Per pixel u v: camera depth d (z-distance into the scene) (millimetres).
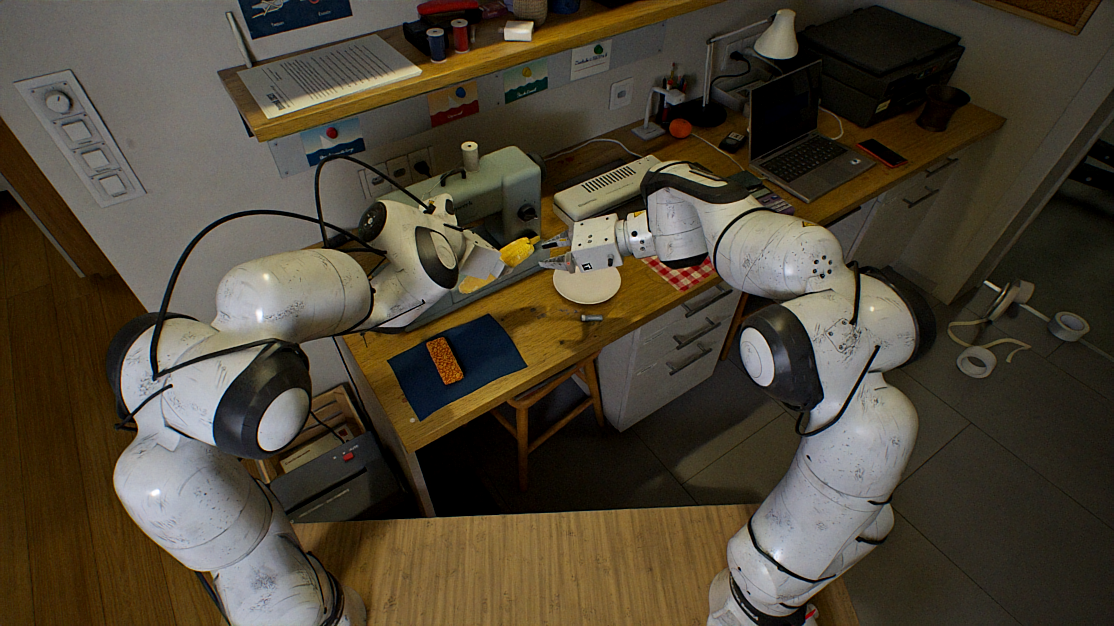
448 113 1517
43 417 2043
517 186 1269
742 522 1183
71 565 1712
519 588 1098
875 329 629
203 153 1247
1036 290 2461
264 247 1468
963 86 2034
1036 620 1619
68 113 1064
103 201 1189
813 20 2152
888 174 1751
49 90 1028
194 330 604
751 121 1689
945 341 2277
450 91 1480
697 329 1754
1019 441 1988
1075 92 1789
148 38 1069
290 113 1055
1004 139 1997
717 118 1928
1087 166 2801
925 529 1787
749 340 656
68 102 1039
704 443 1981
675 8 1392
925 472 1912
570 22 1318
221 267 1436
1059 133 1853
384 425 1387
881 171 1761
